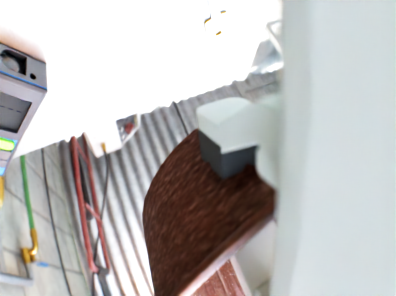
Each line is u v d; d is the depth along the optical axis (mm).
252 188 73
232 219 69
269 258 74
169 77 254
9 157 168
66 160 1397
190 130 1718
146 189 1430
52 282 724
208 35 234
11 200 639
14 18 123
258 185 73
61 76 179
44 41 149
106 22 169
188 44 233
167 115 1723
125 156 1514
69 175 1357
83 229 727
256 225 61
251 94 1995
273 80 2080
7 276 396
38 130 203
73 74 185
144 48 208
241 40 269
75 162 836
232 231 66
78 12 150
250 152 73
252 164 74
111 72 207
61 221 1133
